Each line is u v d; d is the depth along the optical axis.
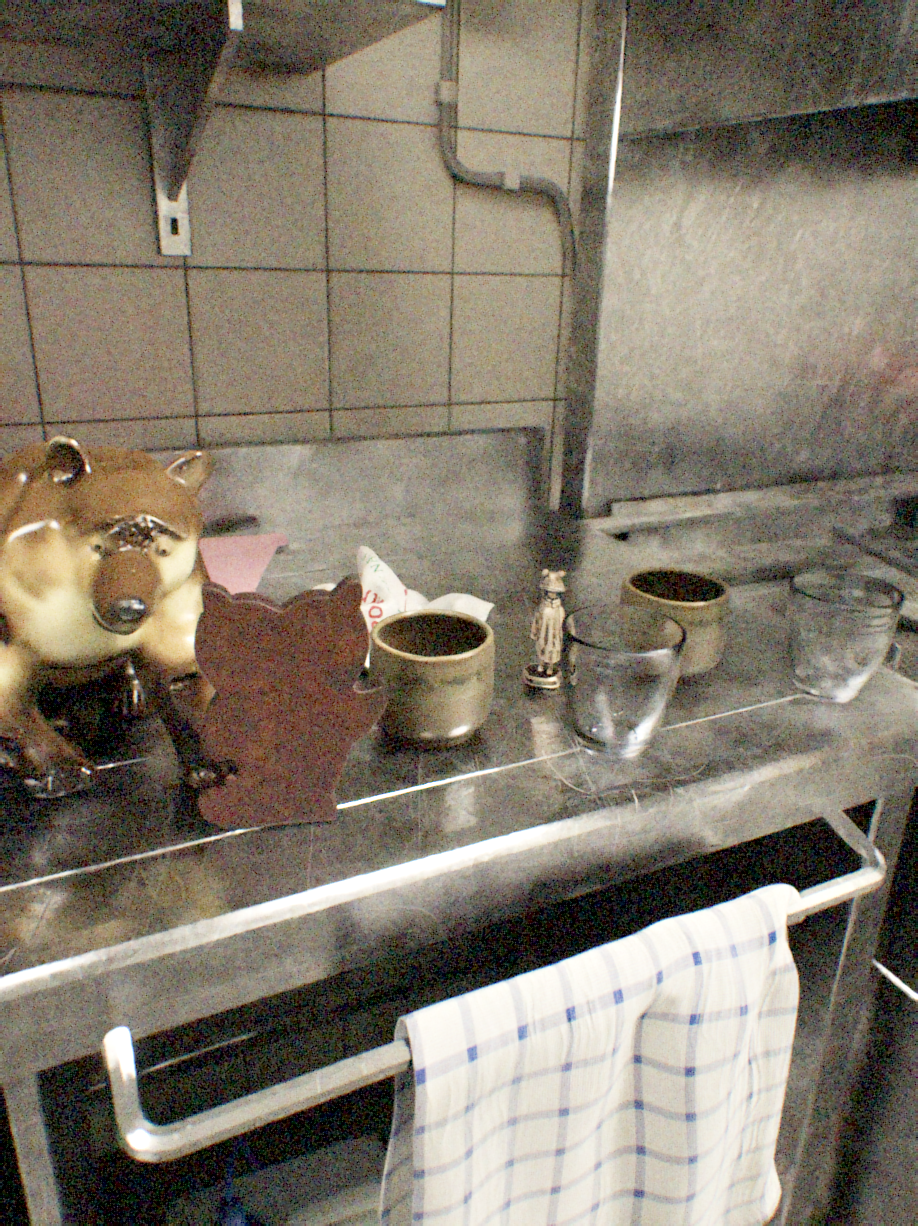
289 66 0.840
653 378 1.107
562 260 1.099
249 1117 0.393
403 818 0.523
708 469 1.196
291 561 0.934
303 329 0.988
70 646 0.495
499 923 1.339
